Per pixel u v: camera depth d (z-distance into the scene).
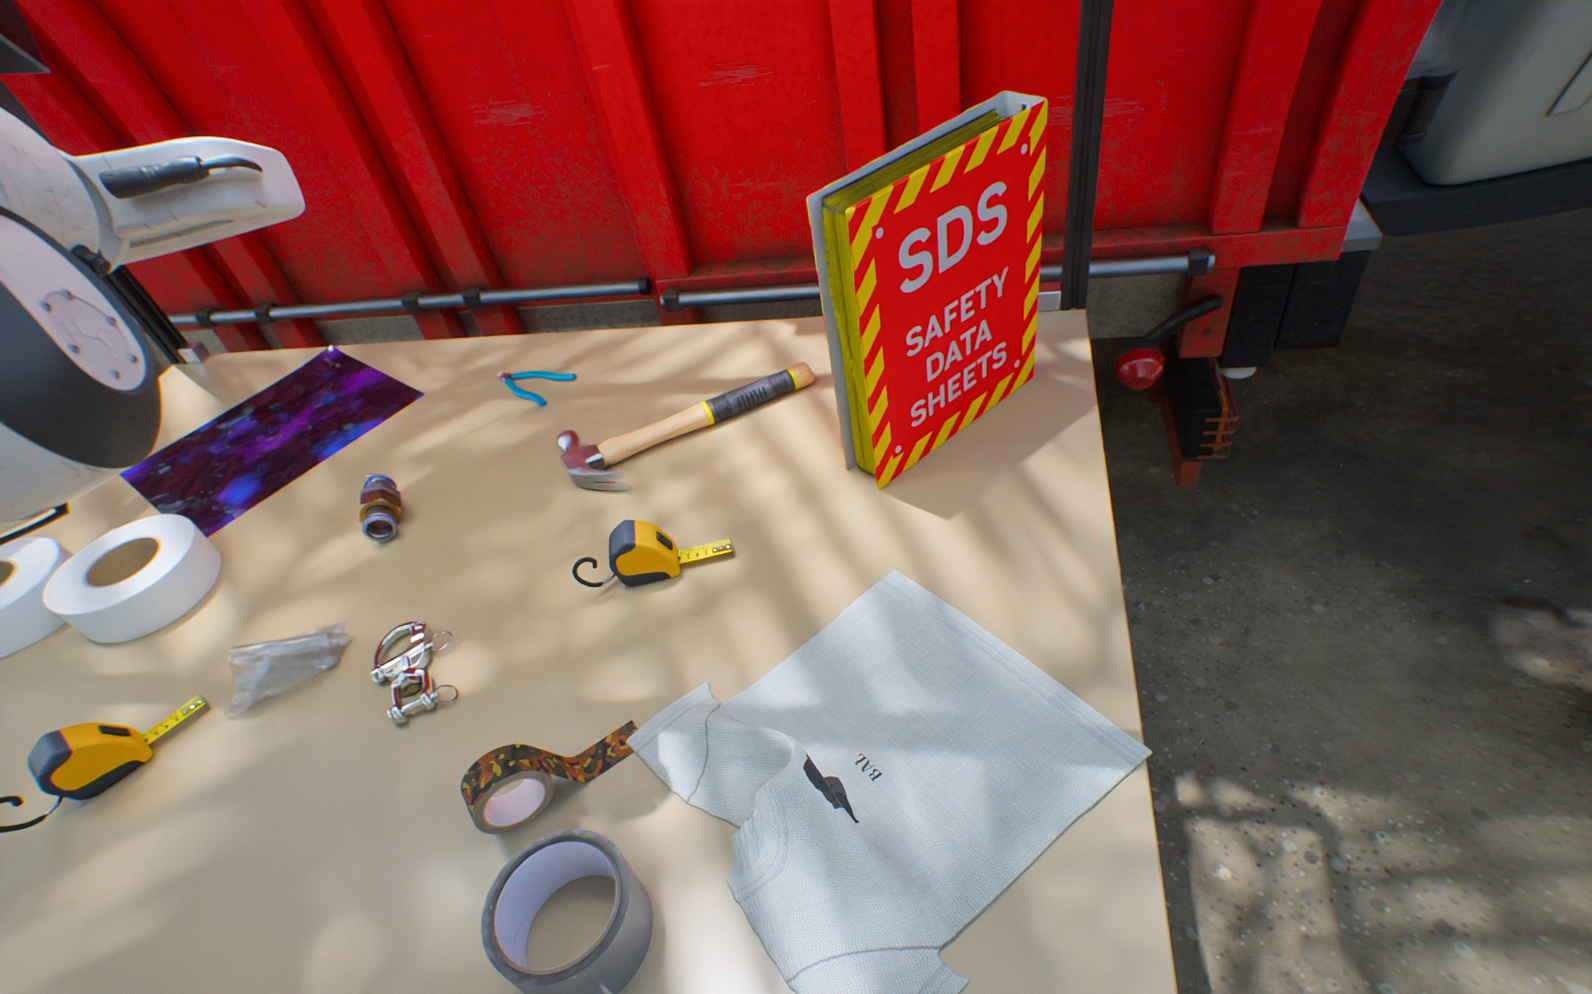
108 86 1.409
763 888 0.625
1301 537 1.786
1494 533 1.711
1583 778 1.373
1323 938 1.261
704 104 1.191
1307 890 1.308
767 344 1.163
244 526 1.075
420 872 0.688
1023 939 0.572
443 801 0.732
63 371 0.320
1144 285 1.369
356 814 0.738
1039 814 0.628
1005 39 1.067
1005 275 0.873
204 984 0.654
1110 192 1.177
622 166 1.230
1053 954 0.563
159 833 0.761
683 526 0.928
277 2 1.256
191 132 1.485
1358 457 1.916
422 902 0.669
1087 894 0.585
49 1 1.342
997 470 0.902
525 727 0.772
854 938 0.589
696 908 0.626
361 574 0.967
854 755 0.689
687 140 1.231
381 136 1.425
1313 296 1.286
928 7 1.019
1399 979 1.216
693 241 1.344
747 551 0.882
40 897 0.740
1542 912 1.257
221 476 1.168
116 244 0.450
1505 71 1.171
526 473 1.049
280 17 1.270
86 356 0.333
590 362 1.212
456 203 1.445
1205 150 1.117
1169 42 1.039
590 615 0.857
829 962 0.581
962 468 0.914
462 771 0.750
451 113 1.375
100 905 0.722
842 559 0.850
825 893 0.614
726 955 0.599
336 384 1.296
